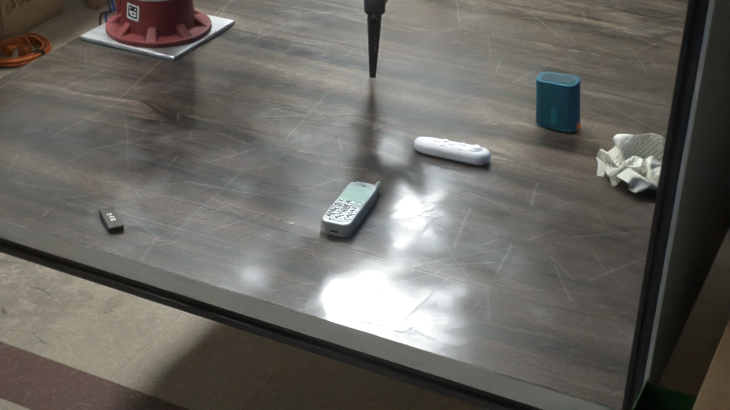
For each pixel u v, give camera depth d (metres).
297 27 2.479
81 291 2.881
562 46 2.423
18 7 4.208
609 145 2.046
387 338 1.553
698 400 1.136
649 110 2.170
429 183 1.915
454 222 1.812
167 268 1.684
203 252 1.722
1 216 1.796
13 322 2.766
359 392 2.575
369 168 1.954
